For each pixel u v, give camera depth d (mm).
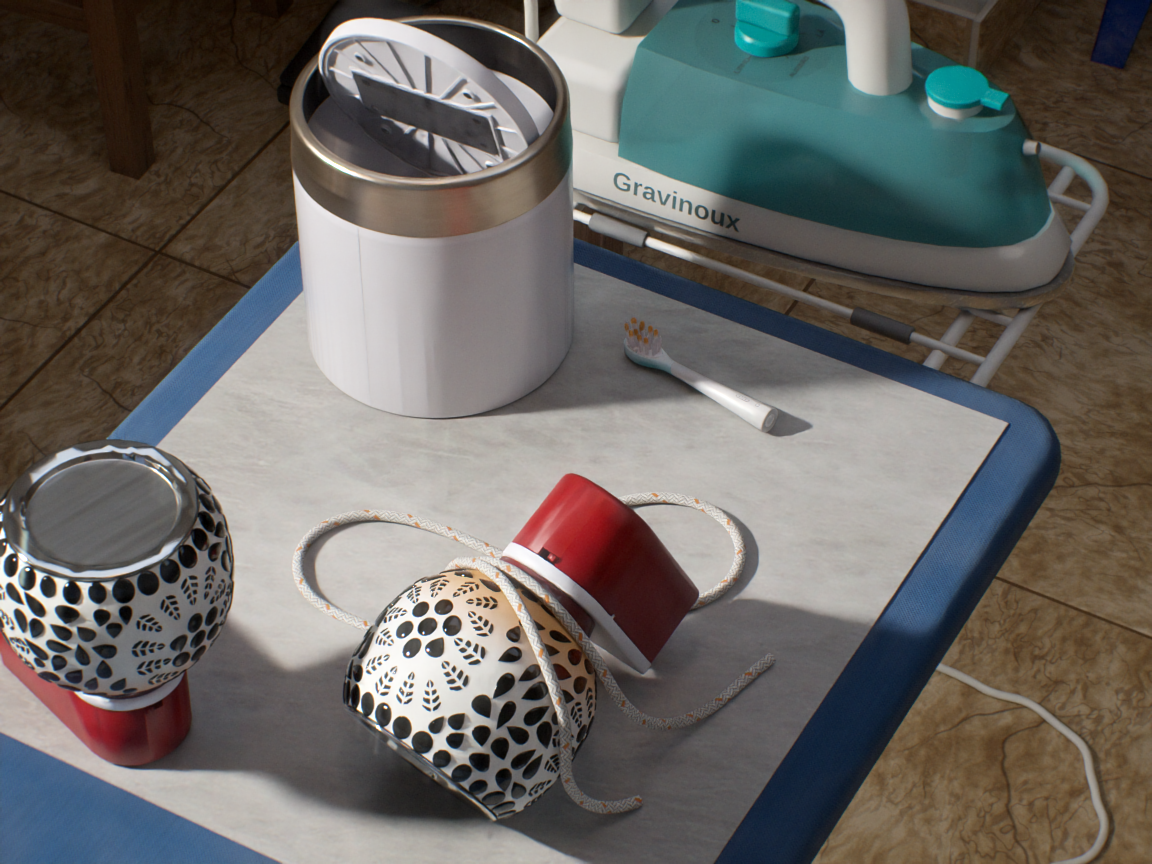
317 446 1334
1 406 2627
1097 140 2875
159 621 1121
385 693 1132
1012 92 2927
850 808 2308
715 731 1218
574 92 1454
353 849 1177
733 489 1314
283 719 1224
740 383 1361
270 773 1204
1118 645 2424
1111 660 2412
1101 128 2887
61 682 1142
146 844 1180
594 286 1408
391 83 1289
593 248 1430
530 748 1133
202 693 1233
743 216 1443
